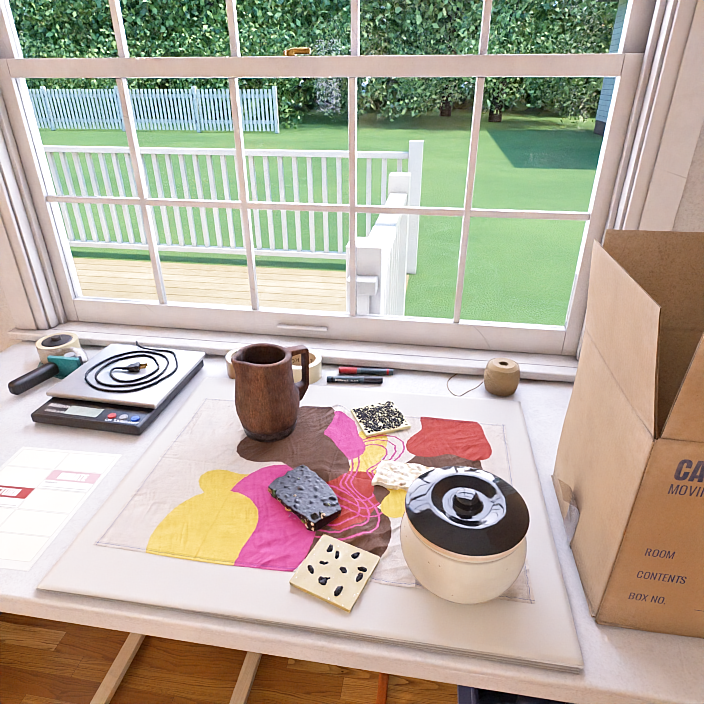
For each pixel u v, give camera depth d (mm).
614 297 656
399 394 1208
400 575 767
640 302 567
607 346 702
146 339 1423
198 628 712
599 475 715
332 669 1390
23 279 1408
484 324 1335
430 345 1380
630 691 634
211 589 748
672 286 779
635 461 602
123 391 1150
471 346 1362
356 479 947
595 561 714
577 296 1256
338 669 1390
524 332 1321
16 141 1297
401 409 1153
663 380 847
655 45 985
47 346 1334
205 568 780
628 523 621
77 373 1228
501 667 659
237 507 889
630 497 612
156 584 755
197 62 1146
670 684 640
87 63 1184
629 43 1034
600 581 694
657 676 649
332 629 693
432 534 672
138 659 1415
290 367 1016
